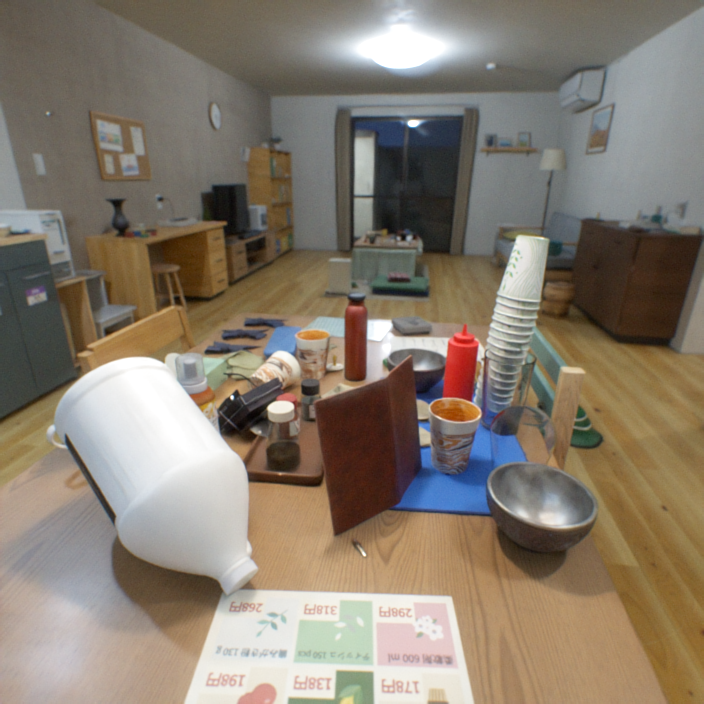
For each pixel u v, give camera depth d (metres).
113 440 0.503
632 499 1.728
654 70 3.842
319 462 0.731
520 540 0.538
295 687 0.413
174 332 1.309
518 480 0.629
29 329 2.338
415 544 0.577
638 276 3.177
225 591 0.487
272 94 6.739
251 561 0.504
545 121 6.497
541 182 6.789
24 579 0.522
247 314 1.539
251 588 0.513
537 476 0.625
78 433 0.521
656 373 2.861
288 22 3.608
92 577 0.525
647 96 3.936
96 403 0.524
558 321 3.896
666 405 2.454
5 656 0.438
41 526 0.601
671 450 2.044
